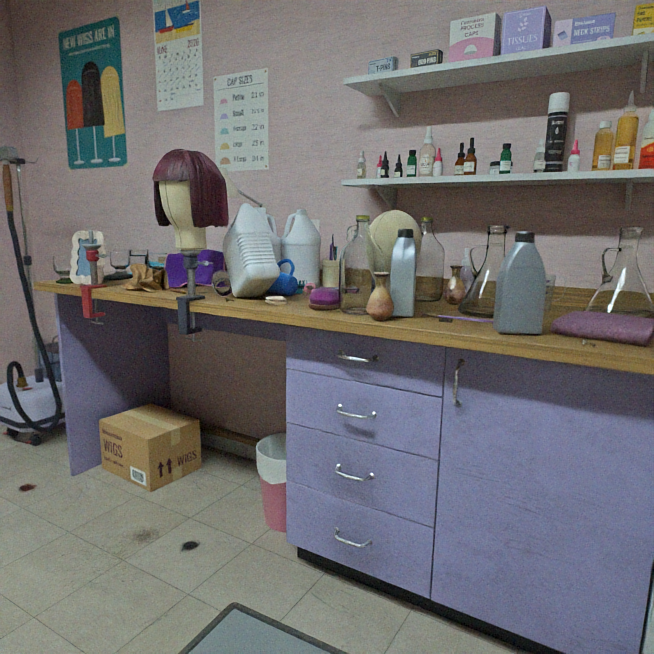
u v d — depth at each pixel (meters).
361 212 2.013
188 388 2.686
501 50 1.520
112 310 2.394
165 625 1.474
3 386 2.633
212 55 2.260
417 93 1.826
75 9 2.661
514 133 1.684
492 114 1.709
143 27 2.441
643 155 1.454
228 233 1.712
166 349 2.700
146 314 2.563
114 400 2.461
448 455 1.358
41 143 2.992
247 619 1.491
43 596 1.580
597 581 1.214
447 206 1.836
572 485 1.208
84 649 1.387
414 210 1.901
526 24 1.477
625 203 1.513
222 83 2.255
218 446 2.620
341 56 1.951
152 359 2.628
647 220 1.535
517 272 1.175
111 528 1.933
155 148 2.529
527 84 1.641
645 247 1.549
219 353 2.531
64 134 2.871
